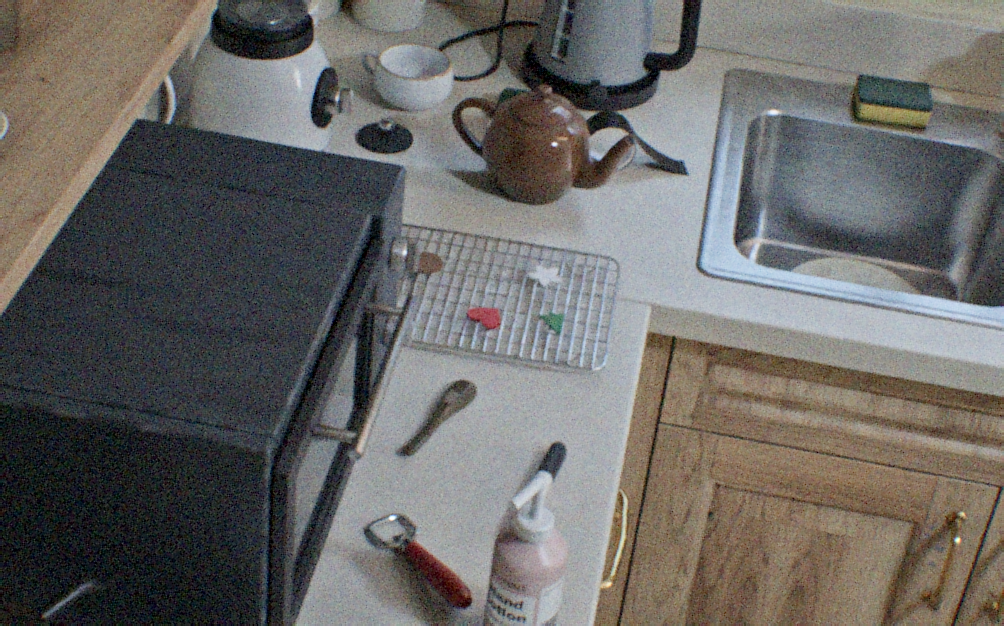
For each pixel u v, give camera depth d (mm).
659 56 2264
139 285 1466
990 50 2368
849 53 2405
